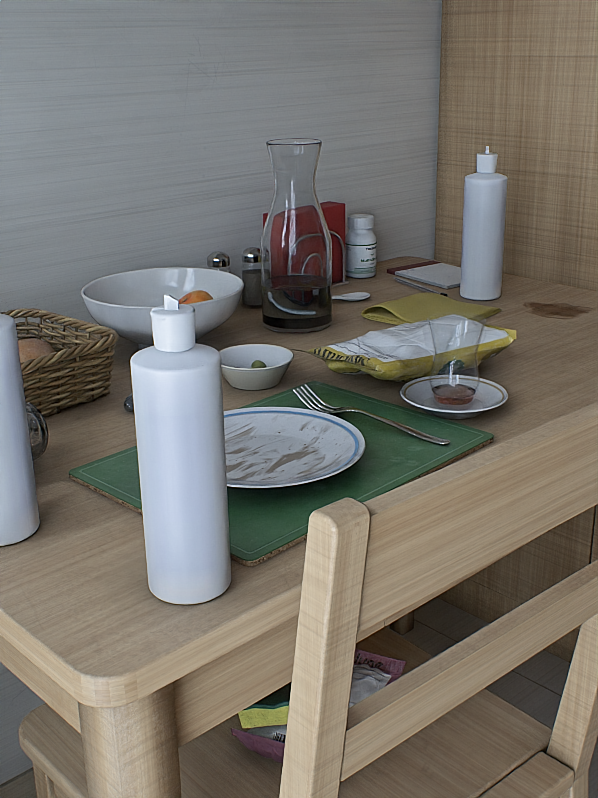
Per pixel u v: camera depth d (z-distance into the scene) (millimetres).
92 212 1363
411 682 701
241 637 708
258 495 871
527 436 692
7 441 778
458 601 2064
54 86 1279
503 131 1696
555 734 976
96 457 970
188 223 1479
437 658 727
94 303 1216
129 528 830
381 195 1752
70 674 650
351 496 866
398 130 1741
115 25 1317
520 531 713
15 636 705
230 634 700
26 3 1227
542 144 1647
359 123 1671
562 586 817
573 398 1099
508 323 1379
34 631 690
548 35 1589
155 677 660
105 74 1325
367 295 1505
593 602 845
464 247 1484
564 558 1832
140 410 674
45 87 1271
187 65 1410
